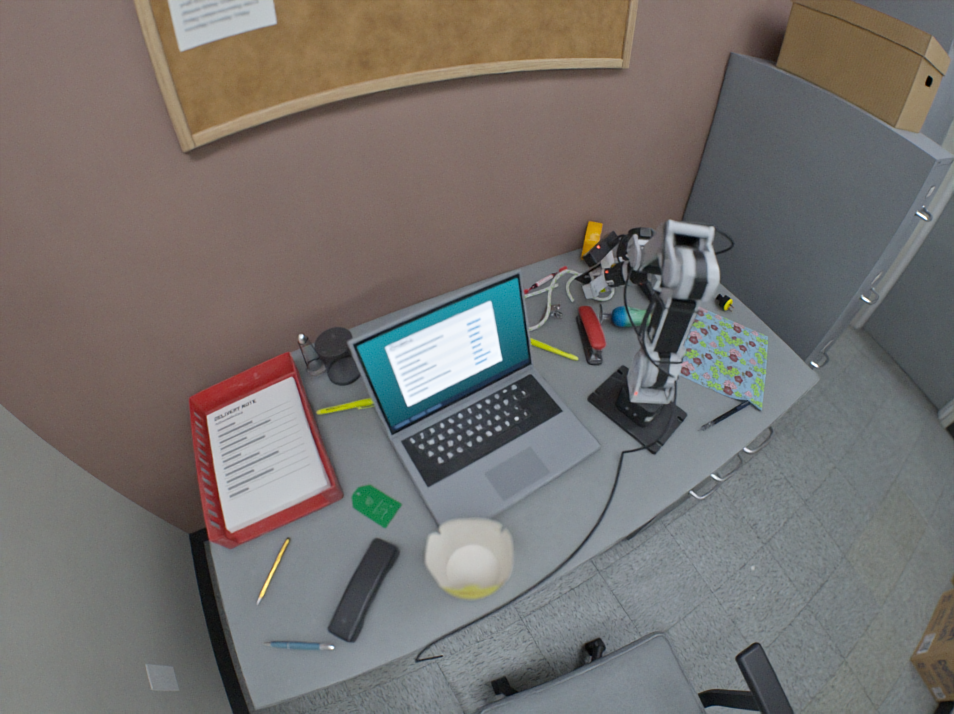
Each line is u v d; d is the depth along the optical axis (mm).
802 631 1057
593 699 680
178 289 658
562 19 614
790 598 1142
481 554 636
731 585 1203
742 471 1478
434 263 953
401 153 712
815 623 1066
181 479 1008
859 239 754
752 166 957
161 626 797
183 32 363
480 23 568
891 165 597
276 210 667
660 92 857
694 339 935
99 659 515
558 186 955
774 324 1109
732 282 1206
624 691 684
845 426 1583
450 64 607
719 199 1117
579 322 953
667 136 983
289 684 492
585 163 936
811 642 1025
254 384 831
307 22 449
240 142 545
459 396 793
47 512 575
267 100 510
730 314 996
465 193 850
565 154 890
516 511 691
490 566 624
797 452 1516
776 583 1185
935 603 982
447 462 731
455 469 723
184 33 365
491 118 740
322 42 484
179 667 765
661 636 767
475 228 935
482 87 680
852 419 1606
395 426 746
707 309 1005
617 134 908
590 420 803
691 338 938
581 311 928
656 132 956
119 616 658
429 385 745
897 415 1604
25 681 298
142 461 880
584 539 657
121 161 446
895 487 1358
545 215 1007
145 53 359
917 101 542
